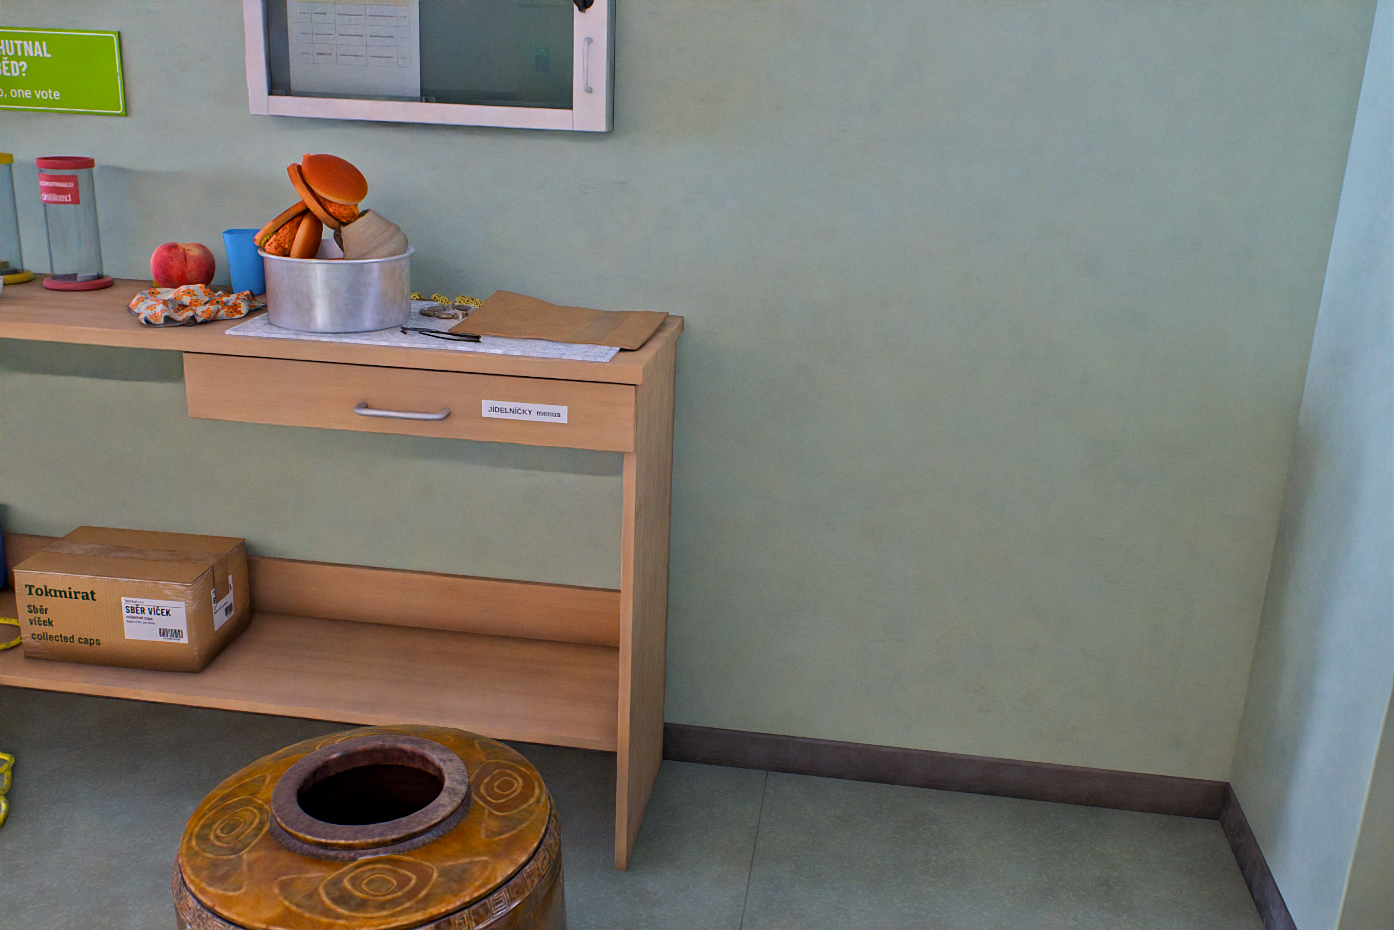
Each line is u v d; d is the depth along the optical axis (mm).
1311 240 1891
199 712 2395
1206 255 1918
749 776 2259
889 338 2022
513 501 2198
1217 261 1918
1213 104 1854
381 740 1396
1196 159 1880
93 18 2048
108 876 1925
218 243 2132
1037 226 1940
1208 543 2049
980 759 2213
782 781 2247
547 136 2003
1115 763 2187
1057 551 2088
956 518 2096
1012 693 2175
